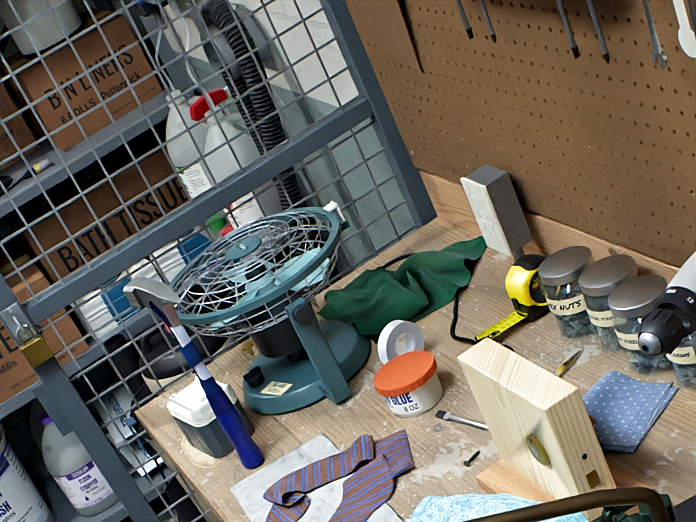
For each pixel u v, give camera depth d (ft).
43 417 12.046
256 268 6.588
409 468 5.830
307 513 5.909
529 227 6.701
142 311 11.805
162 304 5.918
